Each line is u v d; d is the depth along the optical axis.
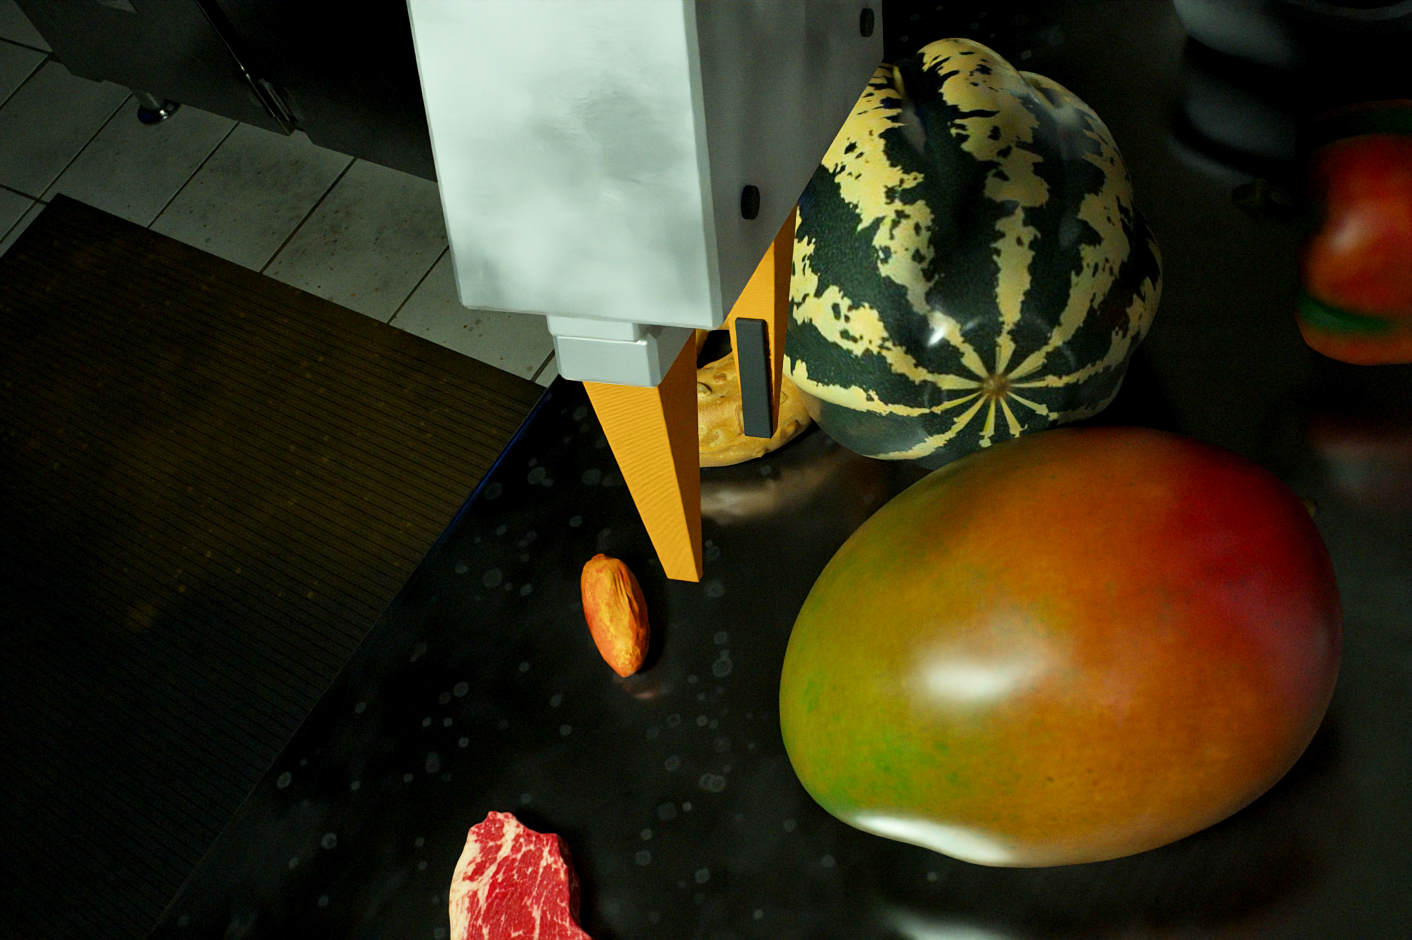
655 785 0.552
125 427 2.081
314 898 0.568
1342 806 0.481
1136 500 0.443
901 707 0.449
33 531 2.033
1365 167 0.503
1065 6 0.684
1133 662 0.428
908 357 0.484
